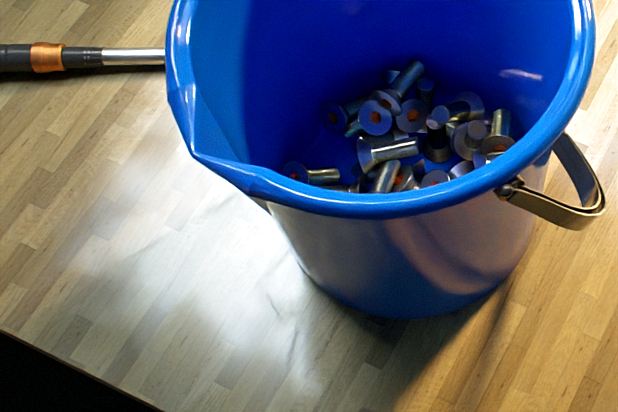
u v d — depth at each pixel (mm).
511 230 777
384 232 677
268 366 837
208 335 848
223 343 845
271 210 727
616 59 985
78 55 947
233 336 848
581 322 861
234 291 867
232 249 885
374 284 778
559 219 684
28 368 1607
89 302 859
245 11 753
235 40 752
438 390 831
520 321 860
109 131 936
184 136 637
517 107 894
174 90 647
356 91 930
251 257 881
